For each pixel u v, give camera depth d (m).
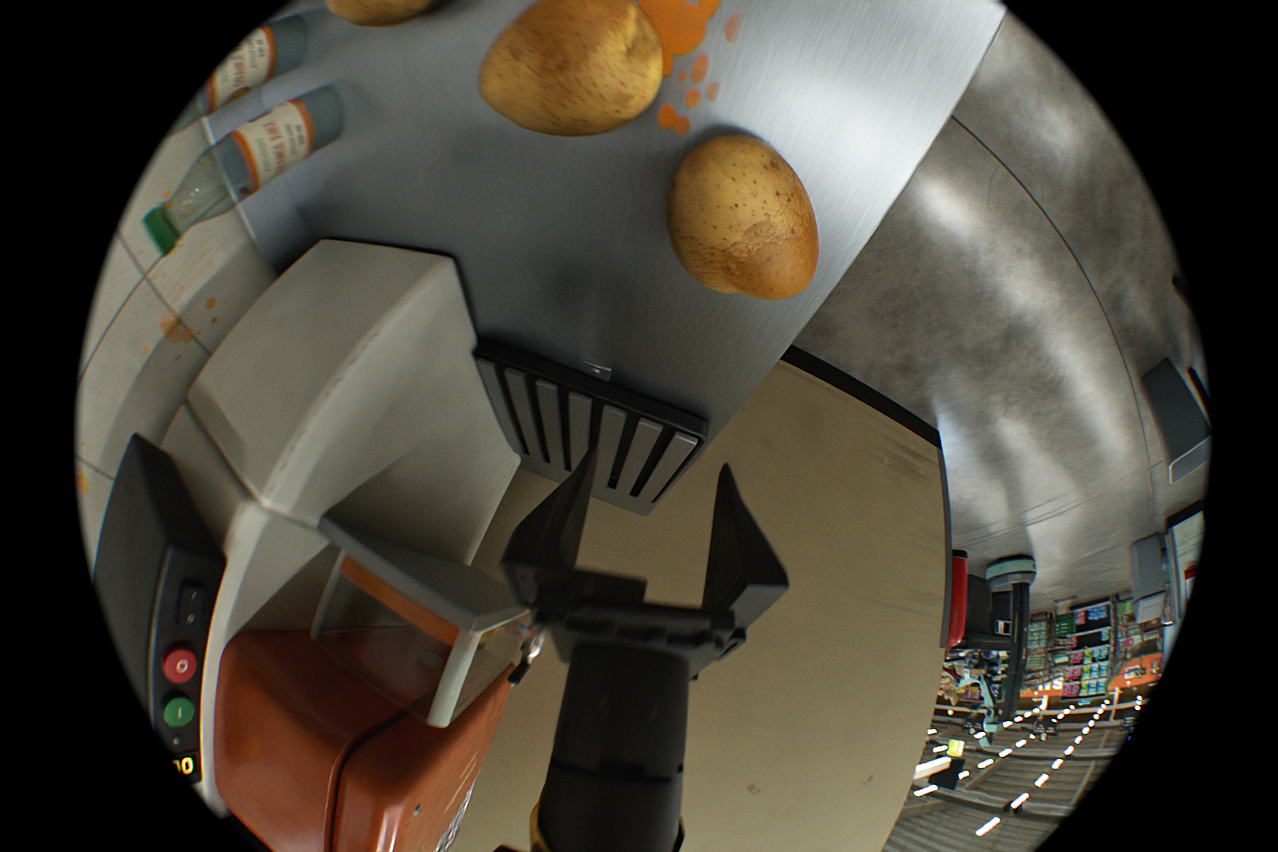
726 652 0.167
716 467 0.833
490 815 0.356
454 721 0.193
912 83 0.053
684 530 0.746
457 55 0.082
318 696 0.108
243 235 0.138
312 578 0.181
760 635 0.660
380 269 0.211
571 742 0.089
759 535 0.145
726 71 0.085
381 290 0.201
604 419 0.341
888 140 0.083
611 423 0.343
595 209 0.174
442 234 0.215
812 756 0.519
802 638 0.668
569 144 0.137
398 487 0.272
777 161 0.093
